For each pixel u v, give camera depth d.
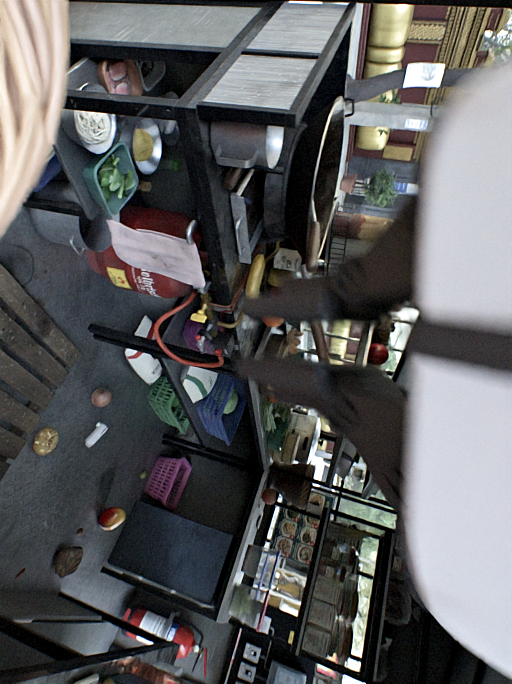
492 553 0.061
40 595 1.497
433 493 0.069
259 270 1.086
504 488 0.060
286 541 2.511
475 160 0.067
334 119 1.023
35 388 1.232
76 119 0.816
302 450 2.307
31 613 1.170
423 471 0.070
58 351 1.294
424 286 0.073
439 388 0.069
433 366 0.070
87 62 0.872
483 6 0.812
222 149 0.719
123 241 0.904
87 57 0.873
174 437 2.298
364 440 0.098
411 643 2.197
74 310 1.369
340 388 0.111
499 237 0.063
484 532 0.062
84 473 1.640
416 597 0.092
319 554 1.967
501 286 0.062
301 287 0.126
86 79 0.880
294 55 0.729
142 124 1.053
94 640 1.541
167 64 1.134
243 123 0.684
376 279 0.098
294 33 0.801
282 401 0.129
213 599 1.922
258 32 0.816
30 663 1.176
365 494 2.008
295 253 1.270
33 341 1.183
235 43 0.790
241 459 2.200
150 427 2.137
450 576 0.066
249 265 1.093
